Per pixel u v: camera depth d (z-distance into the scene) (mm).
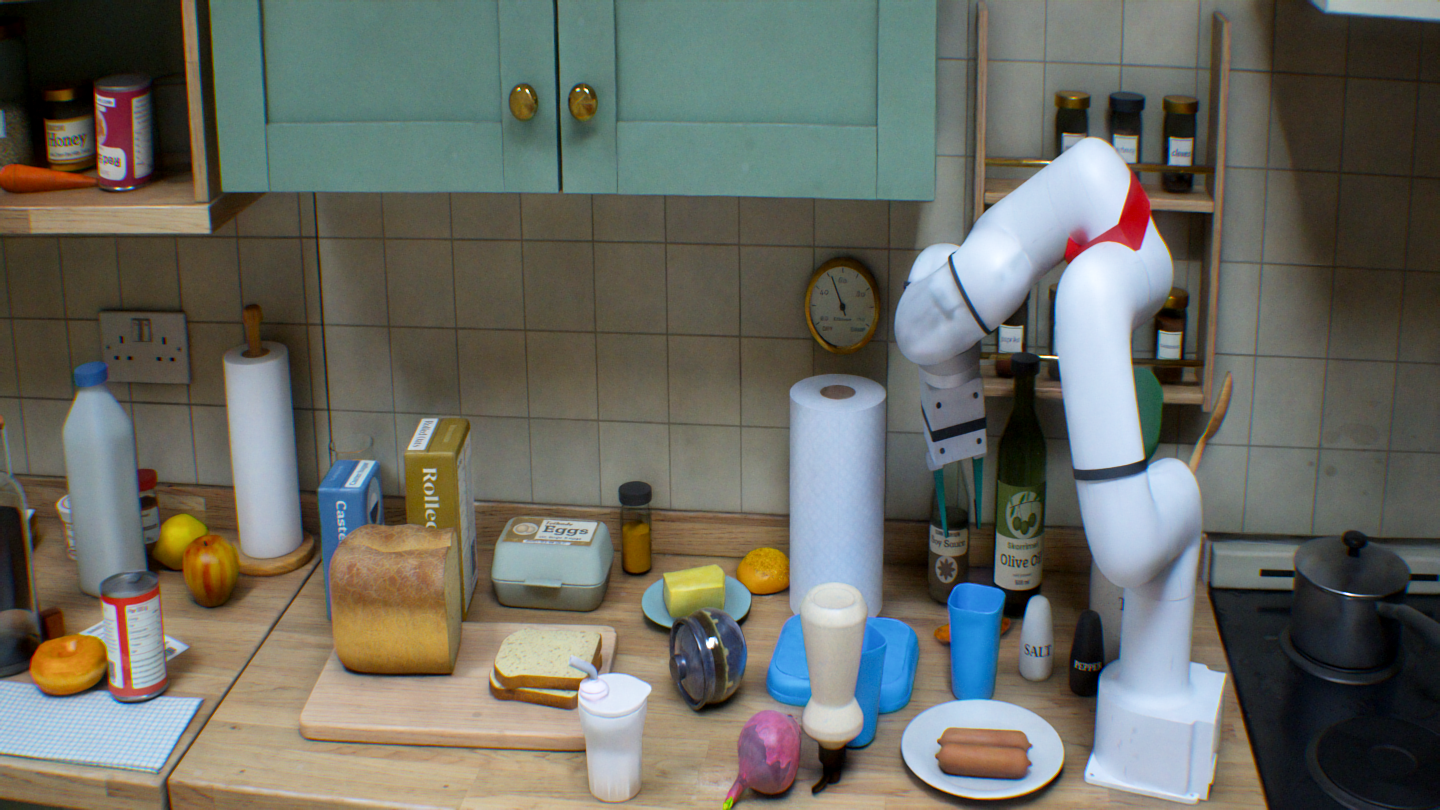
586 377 2246
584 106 1798
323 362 2294
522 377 2258
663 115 1830
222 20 1861
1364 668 1948
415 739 1859
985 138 2089
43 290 2328
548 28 1814
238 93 1882
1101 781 1764
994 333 2153
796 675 1938
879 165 1803
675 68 1815
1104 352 1592
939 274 1762
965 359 1854
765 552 2195
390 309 2259
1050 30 2042
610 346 2230
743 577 2179
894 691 1913
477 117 1859
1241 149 2045
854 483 2049
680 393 2233
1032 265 1743
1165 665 1732
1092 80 2051
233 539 2346
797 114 1809
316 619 2131
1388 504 2136
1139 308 1627
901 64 1772
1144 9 2018
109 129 2018
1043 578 2203
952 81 2076
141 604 1915
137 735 1870
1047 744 1819
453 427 2123
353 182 1891
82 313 2328
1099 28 2033
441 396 2282
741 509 2264
